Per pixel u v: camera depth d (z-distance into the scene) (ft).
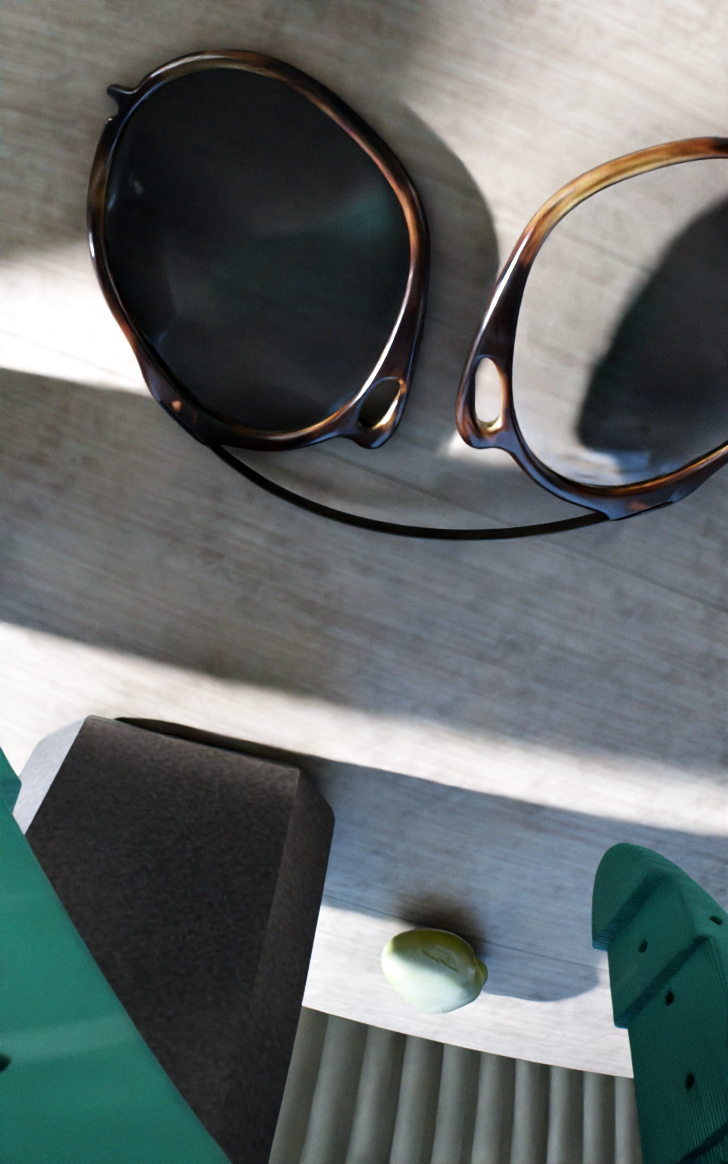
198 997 0.358
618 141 0.337
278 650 0.478
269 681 0.488
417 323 0.380
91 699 0.523
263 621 0.473
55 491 0.469
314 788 0.493
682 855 0.479
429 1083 1.926
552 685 0.450
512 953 0.545
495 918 0.533
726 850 0.471
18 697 0.537
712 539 0.396
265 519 0.448
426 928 0.533
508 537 0.401
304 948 0.408
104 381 0.437
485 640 0.448
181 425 0.425
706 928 0.231
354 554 0.444
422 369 0.399
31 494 0.473
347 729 0.490
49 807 0.447
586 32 0.322
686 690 0.432
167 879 0.416
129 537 0.470
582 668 0.441
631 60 0.322
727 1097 0.177
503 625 0.442
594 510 0.383
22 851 0.191
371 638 0.462
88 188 0.390
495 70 0.338
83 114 0.385
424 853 0.519
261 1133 0.315
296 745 0.503
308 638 0.471
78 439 0.453
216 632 0.482
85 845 0.428
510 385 0.365
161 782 0.472
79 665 0.514
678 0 0.306
